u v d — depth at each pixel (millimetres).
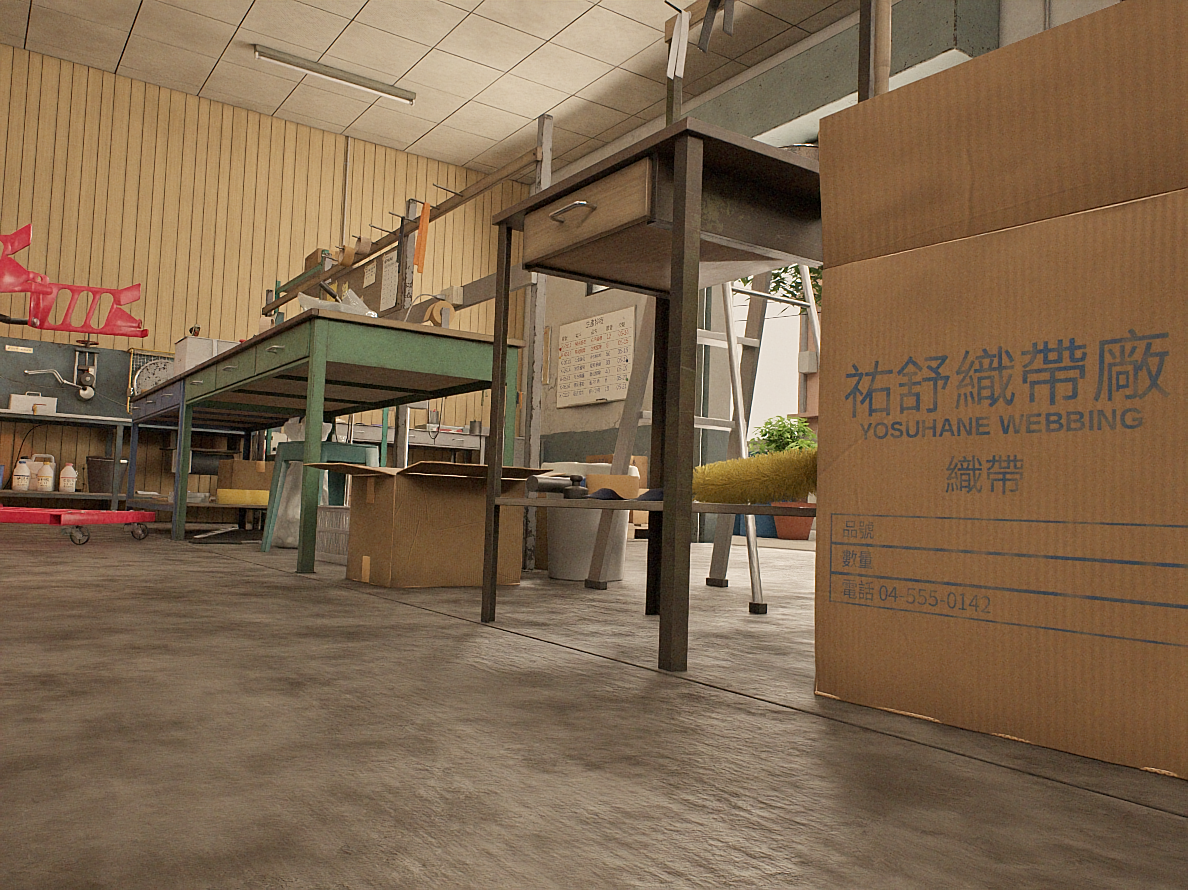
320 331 2821
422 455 8674
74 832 615
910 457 1091
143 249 7394
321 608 1899
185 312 7557
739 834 655
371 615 1813
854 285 1168
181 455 4388
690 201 1353
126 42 6826
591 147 8400
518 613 1936
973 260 1048
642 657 1420
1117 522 908
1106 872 614
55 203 7066
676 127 1362
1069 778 837
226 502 4755
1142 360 901
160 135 7496
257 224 7899
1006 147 1017
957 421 1048
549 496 2938
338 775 759
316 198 8194
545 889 548
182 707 981
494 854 600
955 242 1065
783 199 1582
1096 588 918
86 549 3517
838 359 1181
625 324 7856
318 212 8199
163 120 7513
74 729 878
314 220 8176
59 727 883
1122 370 915
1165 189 897
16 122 6945
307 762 793
